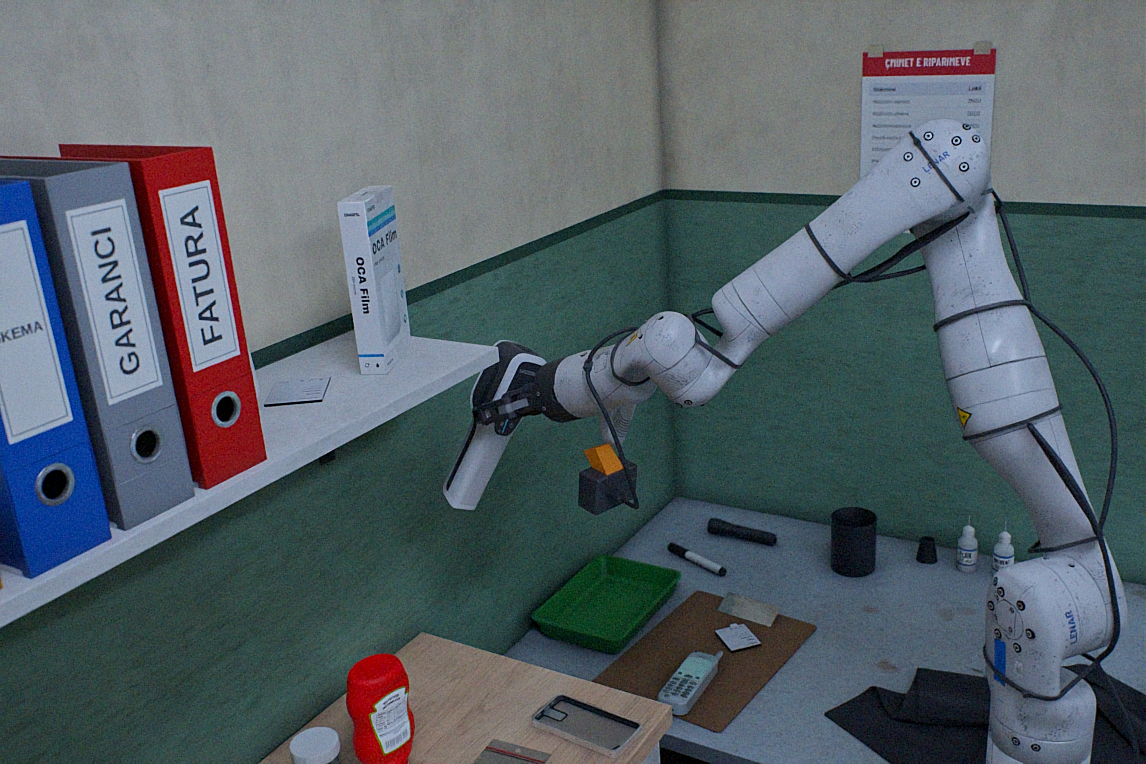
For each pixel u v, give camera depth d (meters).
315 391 1.147
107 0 1.030
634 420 2.077
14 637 1.028
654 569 1.928
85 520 0.835
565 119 1.741
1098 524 0.957
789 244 1.080
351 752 1.328
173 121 1.110
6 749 1.034
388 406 1.110
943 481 1.971
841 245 1.049
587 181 1.822
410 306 1.467
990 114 1.730
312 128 1.275
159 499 0.892
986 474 1.927
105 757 1.132
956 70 1.735
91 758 1.118
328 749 1.242
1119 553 1.853
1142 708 1.526
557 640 1.799
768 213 1.975
